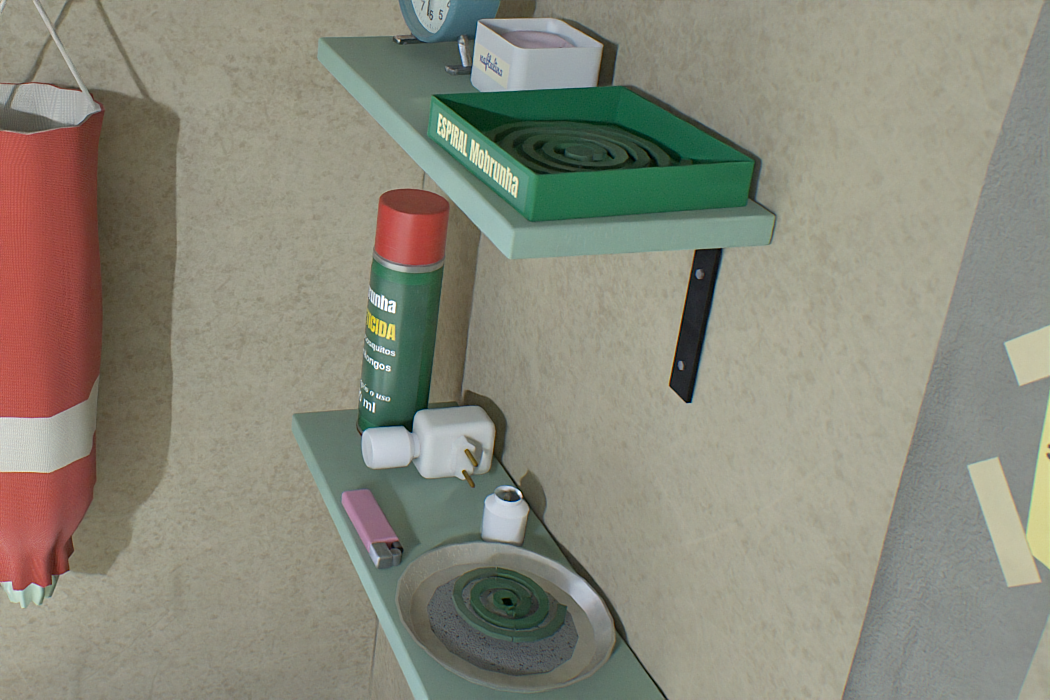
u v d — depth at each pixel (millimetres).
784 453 675
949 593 560
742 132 702
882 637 603
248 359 1217
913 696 585
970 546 548
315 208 1171
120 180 1124
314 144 1147
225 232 1163
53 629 1292
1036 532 514
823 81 635
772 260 679
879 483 606
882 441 603
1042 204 505
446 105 762
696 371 750
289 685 1380
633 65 812
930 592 572
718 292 729
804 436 659
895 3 584
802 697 668
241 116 1124
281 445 1260
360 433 1058
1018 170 515
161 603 1306
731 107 711
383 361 1017
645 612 821
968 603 550
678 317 770
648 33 793
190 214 1149
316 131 1143
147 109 1105
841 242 626
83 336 1052
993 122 531
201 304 1185
